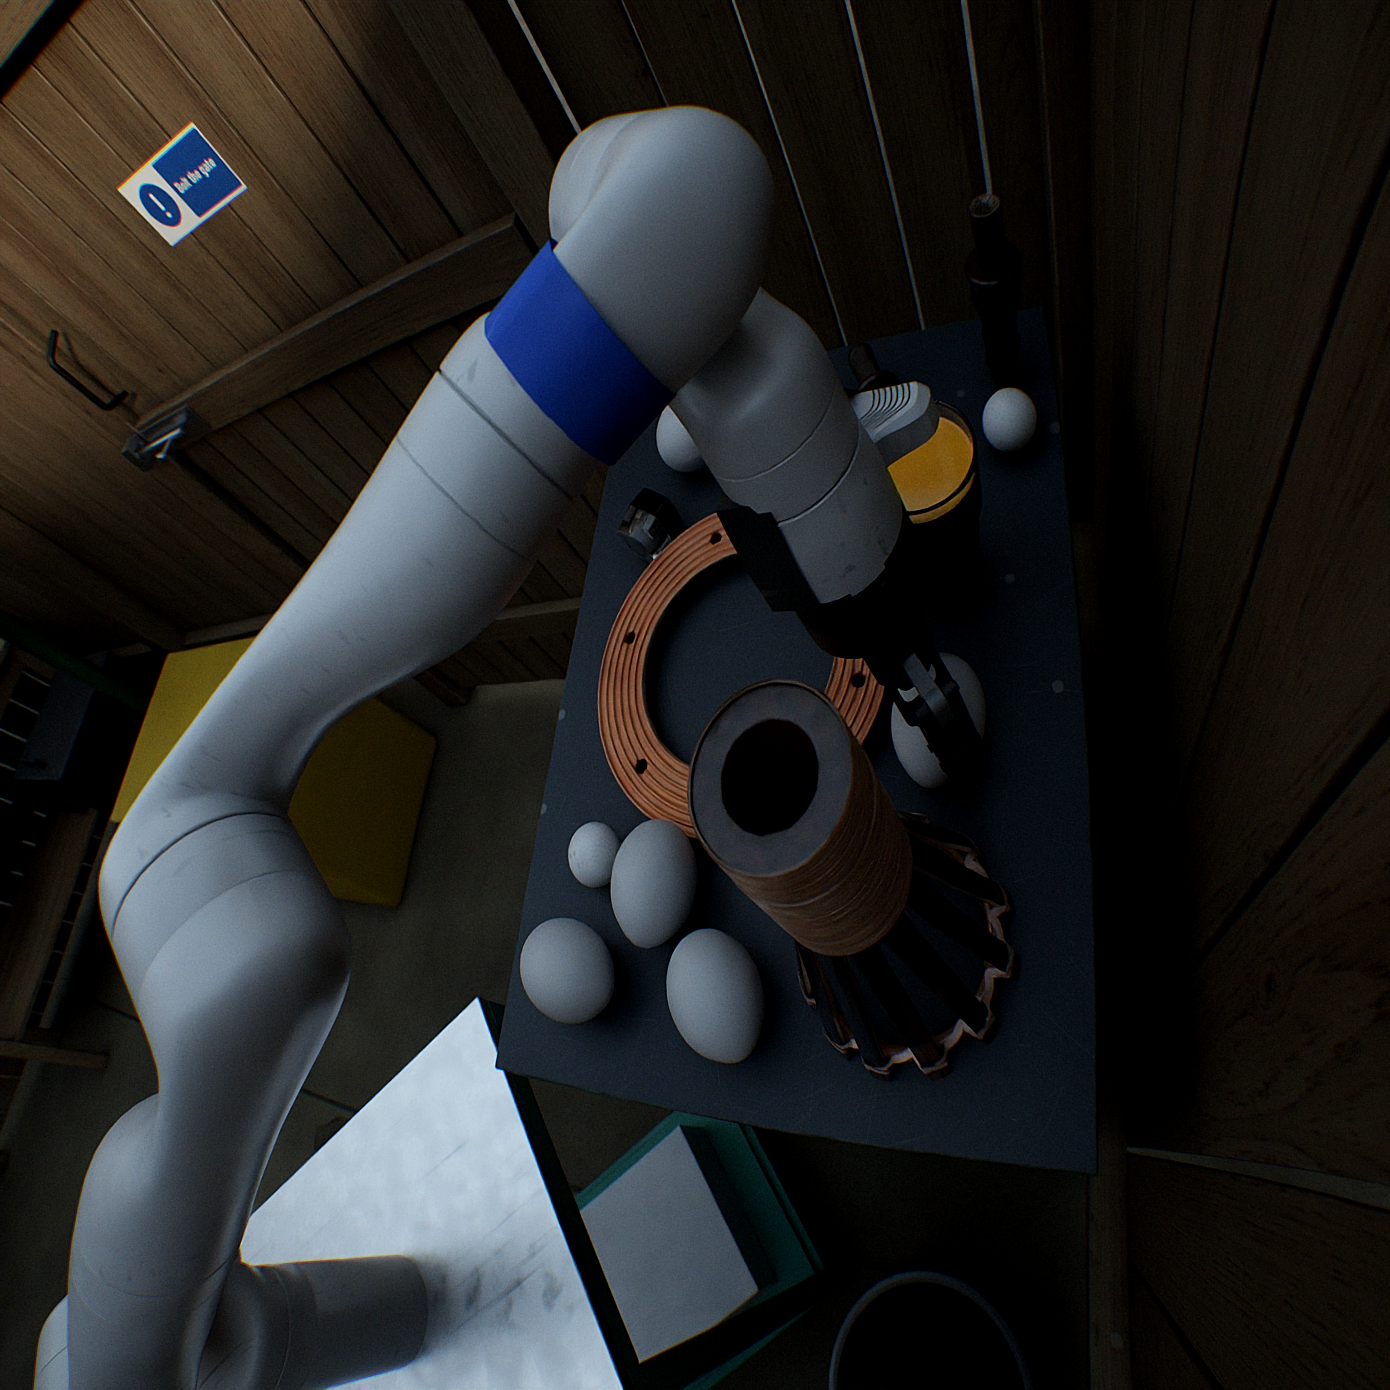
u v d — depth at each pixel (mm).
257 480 1467
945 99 754
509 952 1824
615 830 619
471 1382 641
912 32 706
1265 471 272
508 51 738
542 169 821
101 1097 2356
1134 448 618
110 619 2162
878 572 366
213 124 832
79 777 2017
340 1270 633
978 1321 928
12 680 2215
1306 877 248
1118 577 831
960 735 403
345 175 883
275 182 895
